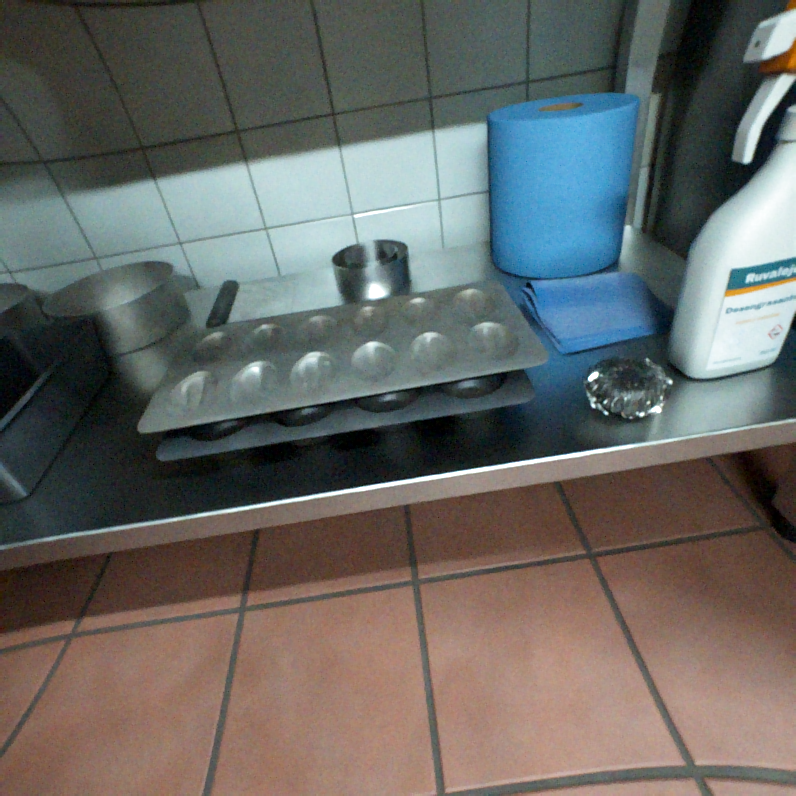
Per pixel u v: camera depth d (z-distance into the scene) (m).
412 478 0.423
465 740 0.428
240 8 0.671
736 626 0.473
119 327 0.671
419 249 0.885
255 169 0.787
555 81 0.750
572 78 0.749
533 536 0.585
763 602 0.488
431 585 0.552
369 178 0.810
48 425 0.511
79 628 0.570
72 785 0.452
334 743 0.440
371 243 0.801
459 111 0.763
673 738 0.412
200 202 0.809
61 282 0.865
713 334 0.442
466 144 0.791
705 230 0.421
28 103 0.719
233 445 0.442
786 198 0.384
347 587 0.565
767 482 0.600
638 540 0.562
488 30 0.706
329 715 0.459
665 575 0.524
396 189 0.823
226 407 0.463
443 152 0.796
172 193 0.797
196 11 0.670
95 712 0.493
